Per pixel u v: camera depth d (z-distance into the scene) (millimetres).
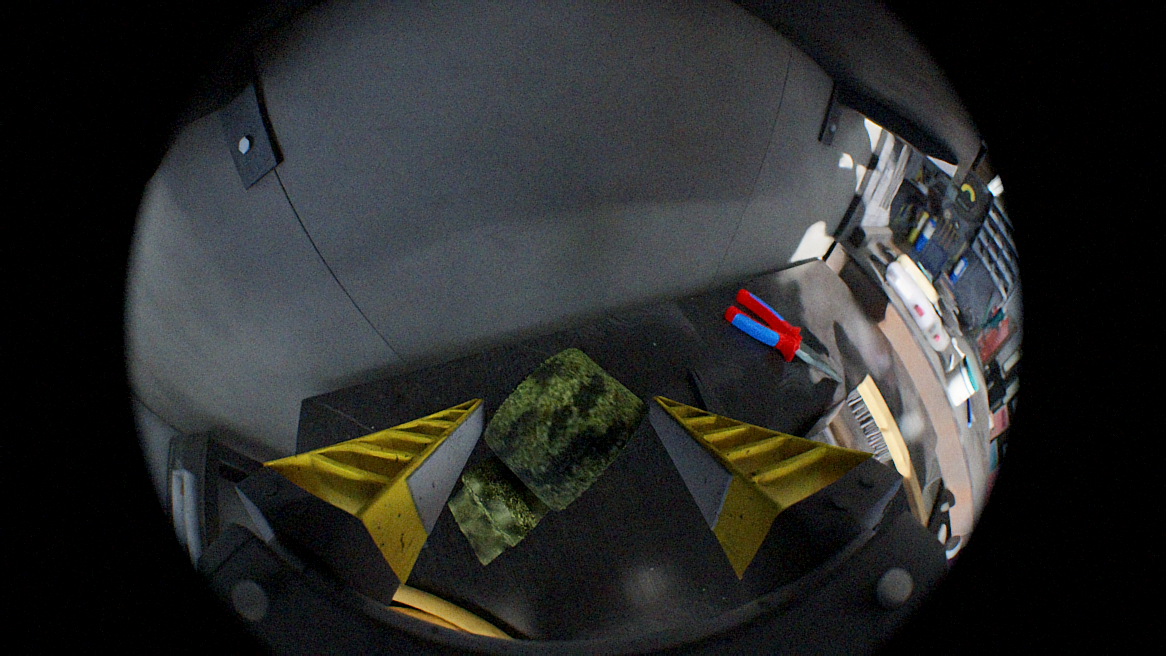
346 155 104
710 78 131
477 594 126
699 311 310
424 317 236
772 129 176
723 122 166
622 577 141
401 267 186
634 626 110
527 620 115
